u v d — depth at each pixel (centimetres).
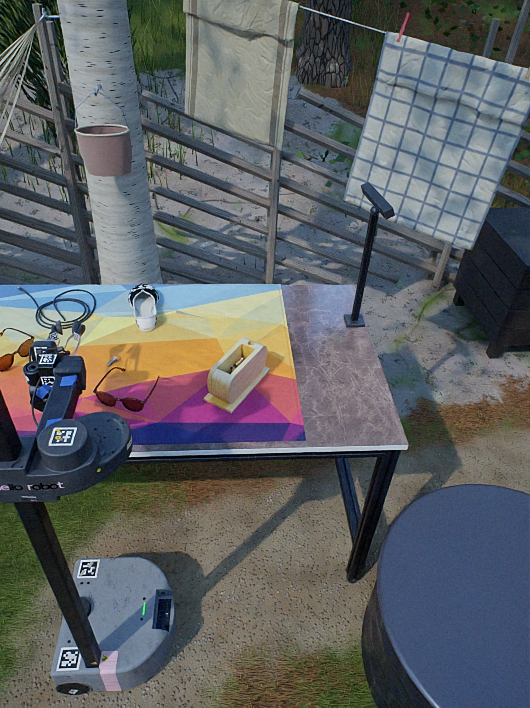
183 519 203.8
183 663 166.4
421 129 160.6
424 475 223.7
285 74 172.9
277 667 166.5
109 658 151.9
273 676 164.6
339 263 349.4
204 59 186.7
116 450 99.2
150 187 274.7
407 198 173.7
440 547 155.3
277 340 168.1
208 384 142.9
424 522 161.2
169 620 165.2
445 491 170.0
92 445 97.1
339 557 194.6
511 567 151.6
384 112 161.9
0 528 198.3
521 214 280.5
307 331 172.3
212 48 182.2
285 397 149.3
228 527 202.0
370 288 328.5
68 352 133.4
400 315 308.5
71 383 111.3
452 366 276.6
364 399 150.0
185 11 179.5
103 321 172.0
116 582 168.3
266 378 154.8
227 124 195.6
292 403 147.6
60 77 243.8
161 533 199.1
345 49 456.3
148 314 174.2
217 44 180.0
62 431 93.8
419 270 346.5
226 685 162.3
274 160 267.0
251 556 193.6
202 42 183.5
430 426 244.6
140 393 148.3
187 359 159.7
